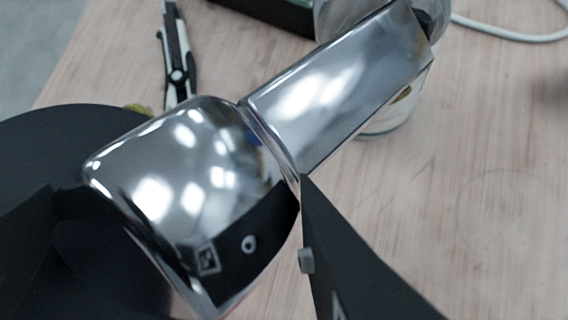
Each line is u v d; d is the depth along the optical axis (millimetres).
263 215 85
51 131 150
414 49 145
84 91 407
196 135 79
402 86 139
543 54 325
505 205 284
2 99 1562
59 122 152
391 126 290
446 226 286
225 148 82
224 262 77
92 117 162
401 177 307
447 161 305
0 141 138
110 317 147
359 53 128
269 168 90
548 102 308
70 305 139
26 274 88
